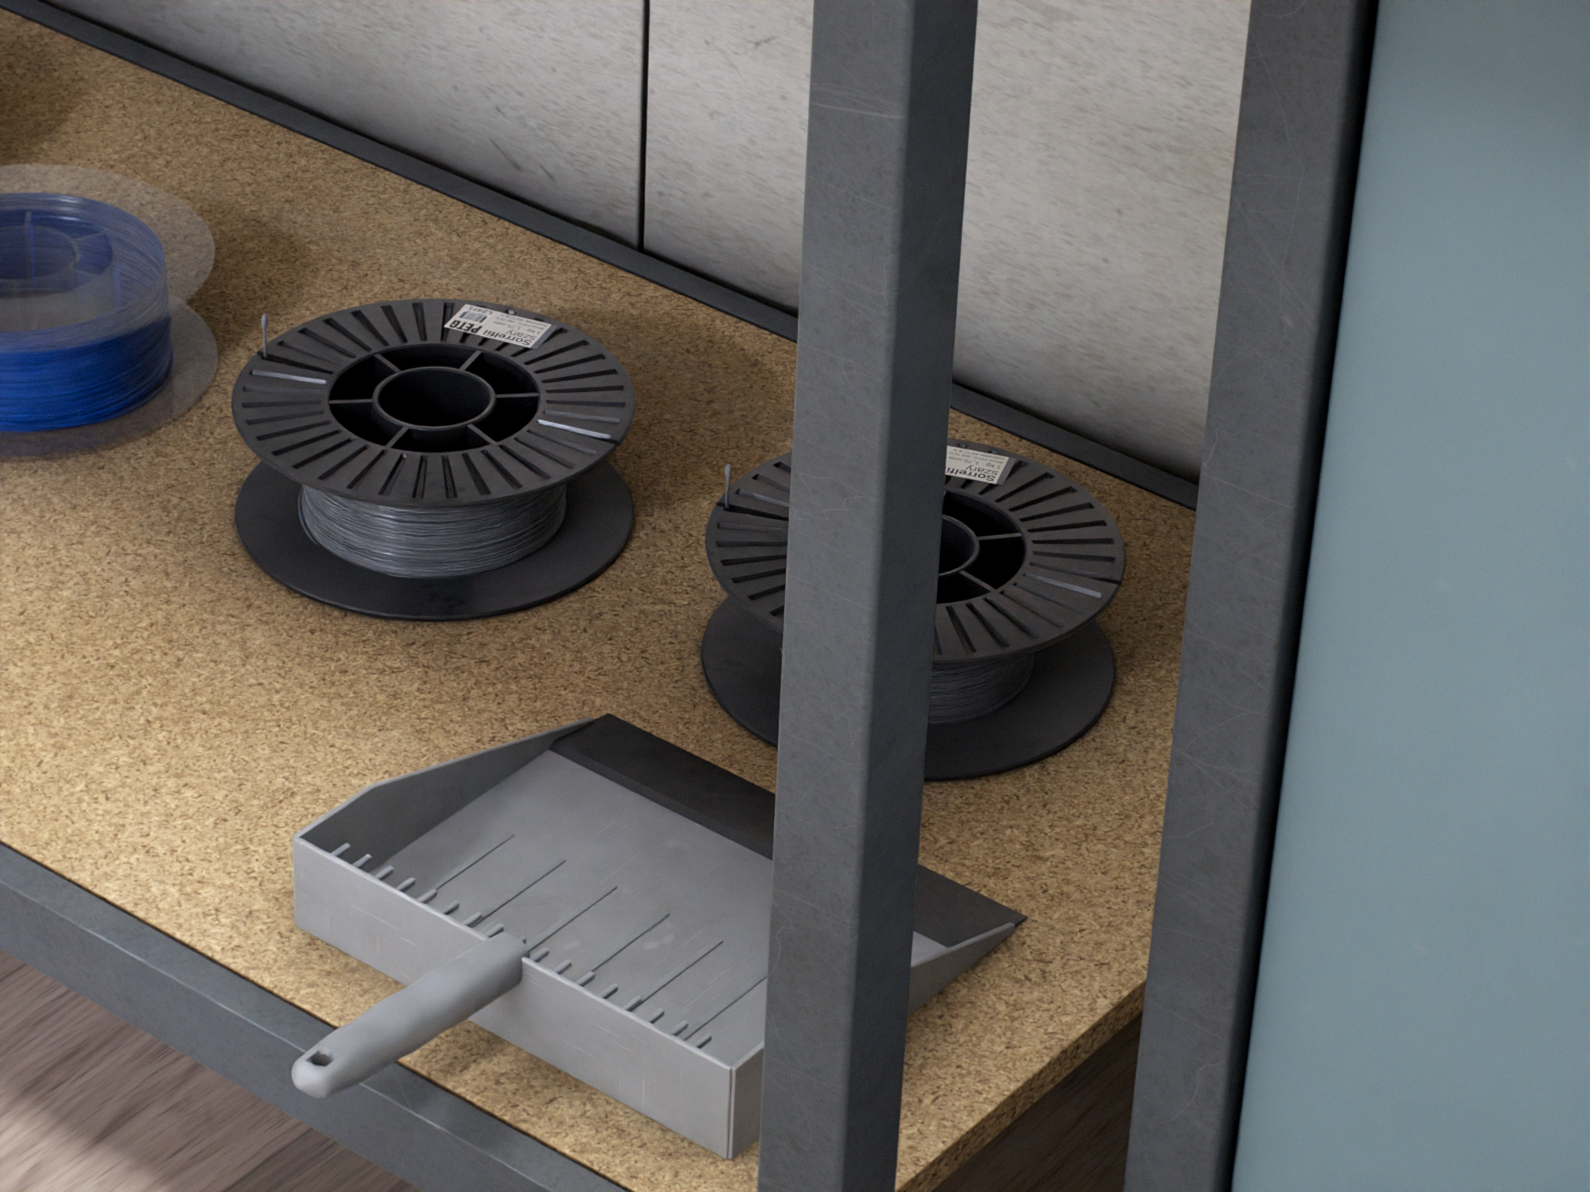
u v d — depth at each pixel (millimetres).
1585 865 1524
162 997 1918
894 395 1485
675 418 2316
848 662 1548
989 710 2093
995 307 2348
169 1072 2118
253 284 2416
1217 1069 1663
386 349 2229
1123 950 1952
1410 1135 1630
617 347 2376
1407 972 1597
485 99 2524
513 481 2131
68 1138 2075
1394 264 1467
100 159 2530
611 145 2476
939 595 2079
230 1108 2098
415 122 2568
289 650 2121
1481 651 1513
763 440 2302
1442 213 1446
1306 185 1463
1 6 2692
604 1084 1851
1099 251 2287
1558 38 1390
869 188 1447
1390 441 1499
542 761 2045
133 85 2610
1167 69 2210
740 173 2423
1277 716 1578
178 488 2238
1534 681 1504
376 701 2088
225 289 2411
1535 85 1403
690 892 1967
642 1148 1826
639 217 2489
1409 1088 1620
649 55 2429
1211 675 1581
